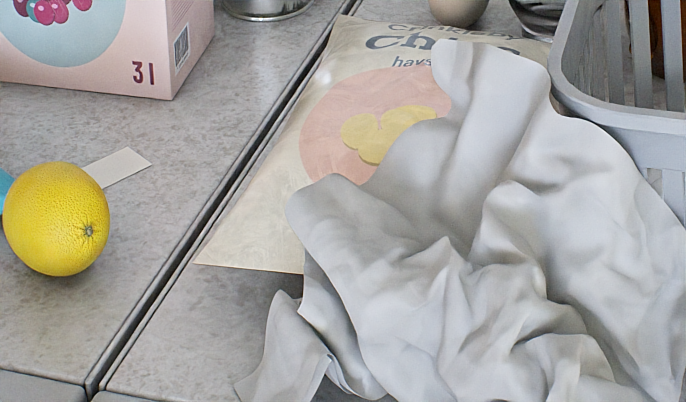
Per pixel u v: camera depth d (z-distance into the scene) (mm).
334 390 942
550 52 947
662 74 1232
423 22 1319
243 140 1170
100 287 1025
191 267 1043
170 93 1214
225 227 998
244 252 980
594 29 1058
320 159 1018
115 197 1110
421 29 1166
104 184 1122
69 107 1210
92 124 1190
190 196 1110
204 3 1271
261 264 973
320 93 1082
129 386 946
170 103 1214
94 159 1150
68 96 1224
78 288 1025
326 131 1040
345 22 1215
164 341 980
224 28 1312
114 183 1124
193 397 938
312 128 1046
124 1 1195
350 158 1014
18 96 1224
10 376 954
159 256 1053
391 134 1028
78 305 1010
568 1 1001
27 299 1016
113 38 1208
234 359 966
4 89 1233
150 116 1199
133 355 969
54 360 966
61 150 1160
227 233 992
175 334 986
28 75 1235
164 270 1041
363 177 1003
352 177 1002
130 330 997
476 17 1297
